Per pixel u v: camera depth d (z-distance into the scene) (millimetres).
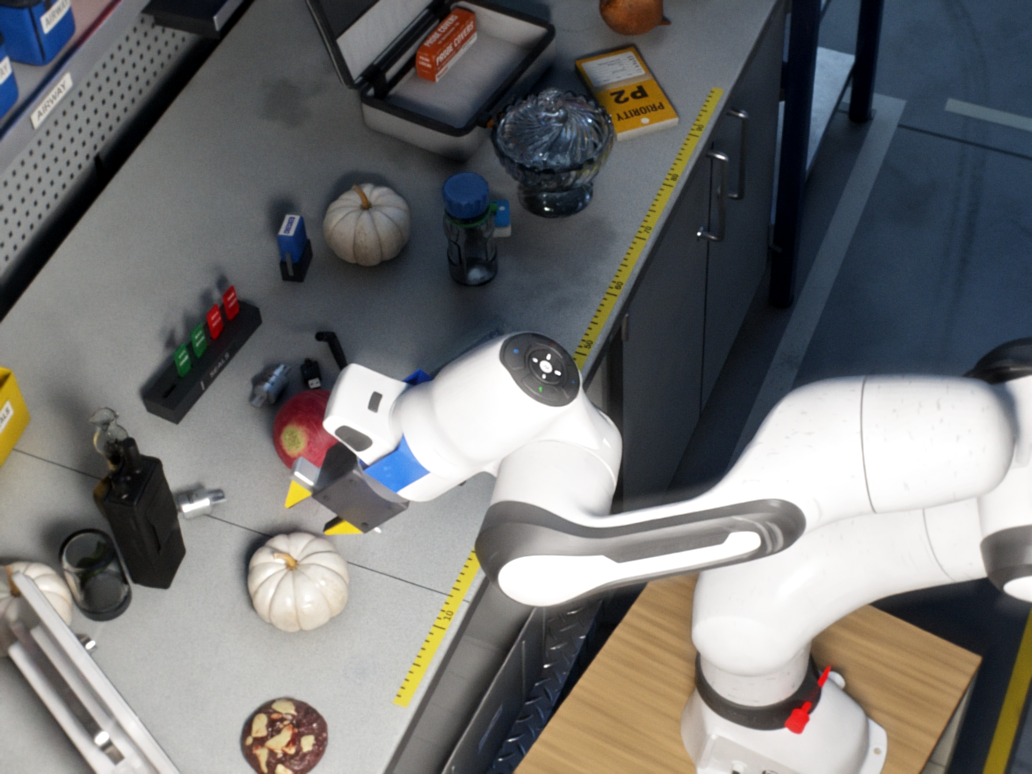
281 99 2423
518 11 2424
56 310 2188
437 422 1451
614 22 2439
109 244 2258
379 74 2350
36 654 1692
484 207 2097
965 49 3822
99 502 1909
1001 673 2827
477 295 2175
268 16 2542
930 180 3564
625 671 2009
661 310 2524
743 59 2440
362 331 2145
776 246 3225
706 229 2659
